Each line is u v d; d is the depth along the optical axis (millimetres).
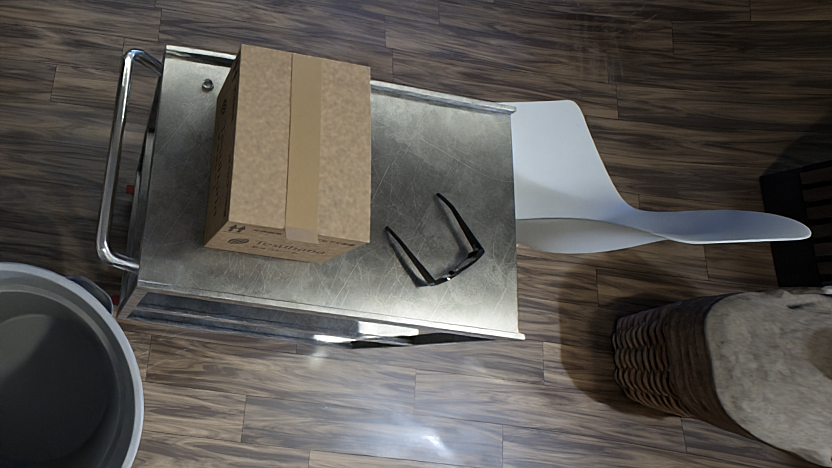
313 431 1633
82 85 1880
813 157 1816
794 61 1894
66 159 1822
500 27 1939
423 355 1679
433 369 1669
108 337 1126
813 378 1304
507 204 956
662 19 1941
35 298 1306
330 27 1934
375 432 1629
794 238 916
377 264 932
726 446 1614
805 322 1350
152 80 1884
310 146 787
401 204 956
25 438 1623
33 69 1894
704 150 1826
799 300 1393
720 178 1803
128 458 956
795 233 929
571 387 1652
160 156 975
